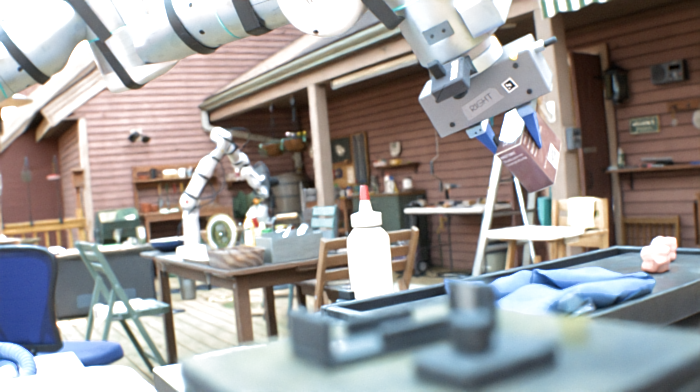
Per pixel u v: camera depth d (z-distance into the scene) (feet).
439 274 23.859
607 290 1.716
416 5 2.149
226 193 32.701
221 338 16.246
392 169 28.099
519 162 2.433
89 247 11.979
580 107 17.699
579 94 17.763
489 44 2.274
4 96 2.922
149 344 11.971
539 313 0.701
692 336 0.532
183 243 13.430
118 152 30.026
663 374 0.464
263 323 17.777
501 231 10.614
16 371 2.001
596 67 18.307
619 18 17.661
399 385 0.502
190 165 31.603
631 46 17.541
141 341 16.413
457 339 0.500
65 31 2.924
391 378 0.522
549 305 1.696
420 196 23.360
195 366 0.607
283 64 24.448
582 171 17.771
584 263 2.792
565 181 13.969
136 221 28.263
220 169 32.593
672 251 2.568
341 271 9.030
